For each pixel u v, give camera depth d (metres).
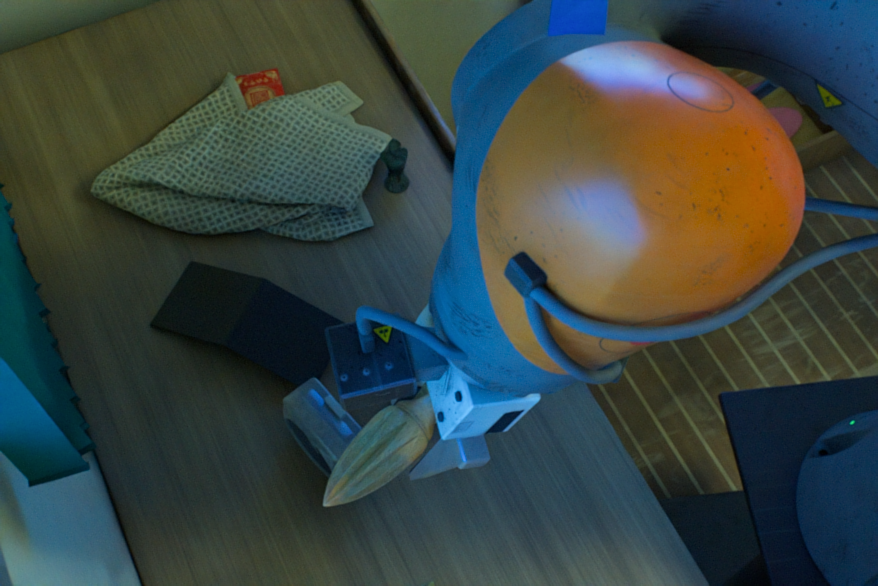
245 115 1.163
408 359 0.550
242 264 1.122
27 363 0.502
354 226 1.138
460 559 0.978
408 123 1.218
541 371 0.490
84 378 1.054
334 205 1.125
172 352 1.071
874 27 0.419
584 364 0.474
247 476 1.010
